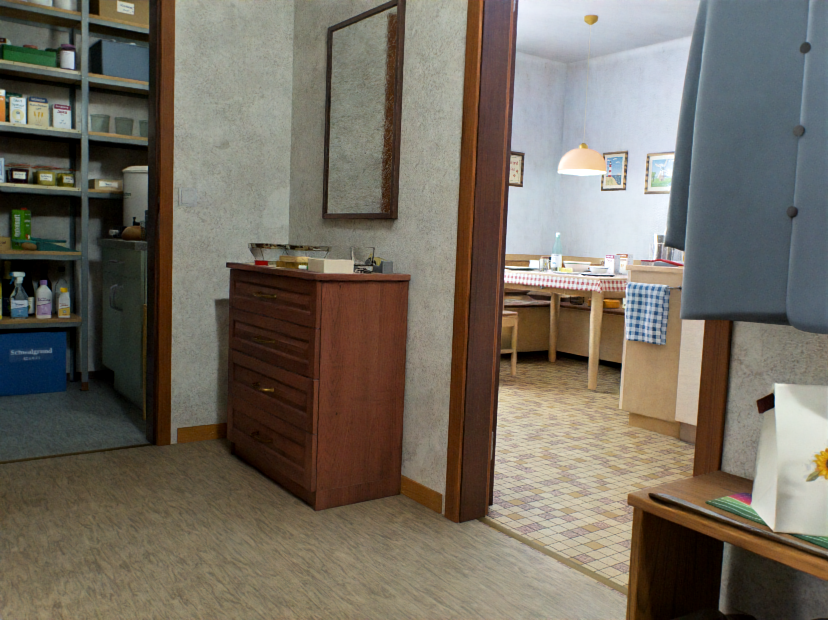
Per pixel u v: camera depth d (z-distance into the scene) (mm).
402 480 2759
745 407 1663
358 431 2628
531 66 6511
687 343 3595
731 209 1396
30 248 4104
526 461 3252
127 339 3866
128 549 2193
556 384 5095
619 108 6286
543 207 6762
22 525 2336
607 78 6383
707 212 1417
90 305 4595
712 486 1572
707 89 1412
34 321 4110
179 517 2455
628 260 5408
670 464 3296
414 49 2665
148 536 2292
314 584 2021
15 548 2168
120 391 4260
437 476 2604
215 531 2352
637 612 1512
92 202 4544
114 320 4079
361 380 2614
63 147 4421
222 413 3423
